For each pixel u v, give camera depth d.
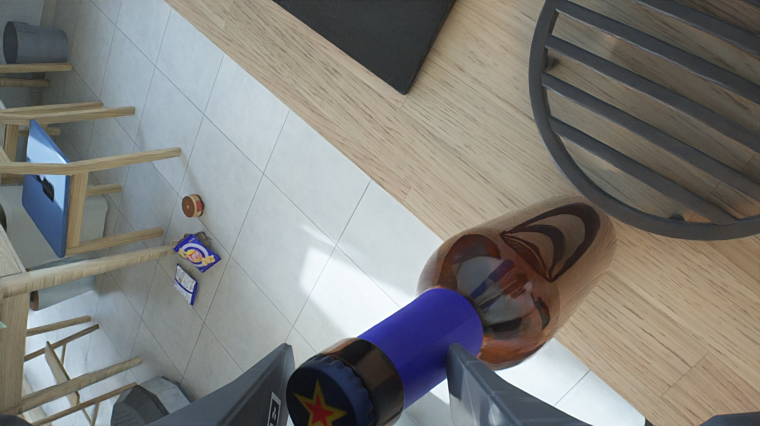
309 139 1.647
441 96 0.344
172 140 2.105
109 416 2.947
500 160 0.326
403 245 1.491
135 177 2.327
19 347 1.858
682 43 0.256
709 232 0.246
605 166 0.289
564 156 0.285
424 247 1.450
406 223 1.474
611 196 0.277
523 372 1.323
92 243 1.982
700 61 0.238
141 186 2.306
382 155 0.380
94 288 2.760
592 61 0.268
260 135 1.781
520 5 0.304
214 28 0.472
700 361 0.272
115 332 2.700
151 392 2.204
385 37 0.356
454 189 0.349
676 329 0.277
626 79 0.260
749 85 0.227
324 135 0.410
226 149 1.902
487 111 0.327
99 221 2.520
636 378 0.294
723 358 0.264
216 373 2.165
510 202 0.326
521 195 0.321
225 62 1.838
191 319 2.216
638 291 0.287
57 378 2.516
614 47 0.276
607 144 0.286
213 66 1.881
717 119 0.237
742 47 0.227
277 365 0.123
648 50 0.251
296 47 0.414
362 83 0.381
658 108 0.268
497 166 0.328
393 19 0.350
